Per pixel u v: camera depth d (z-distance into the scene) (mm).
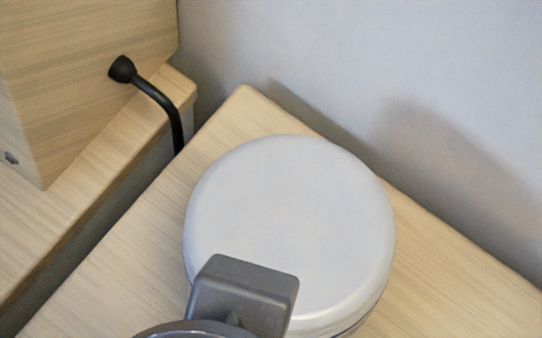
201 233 583
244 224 586
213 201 590
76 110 720
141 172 827
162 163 855
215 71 804
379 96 680
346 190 595
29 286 777
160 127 784
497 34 557
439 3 568
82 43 669
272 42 715
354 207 591
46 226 752
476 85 603
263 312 385
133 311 682
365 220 589
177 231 701
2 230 750
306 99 745
